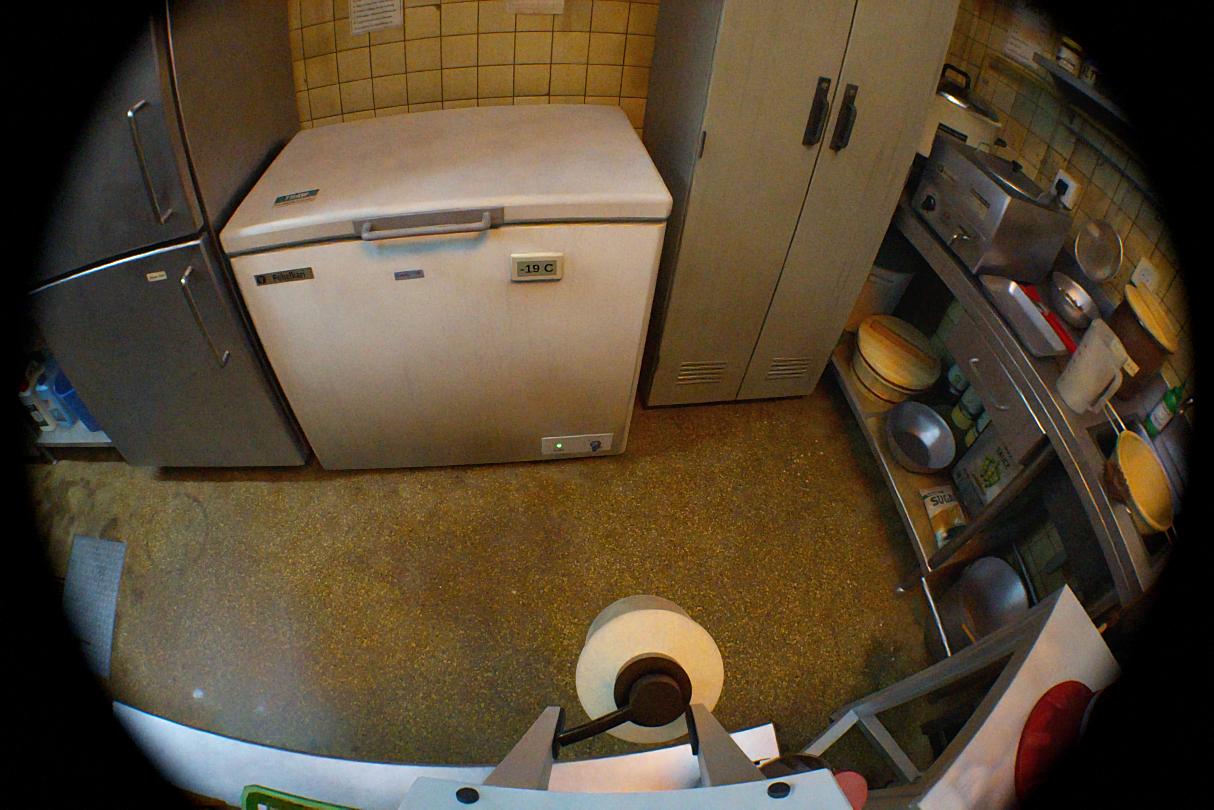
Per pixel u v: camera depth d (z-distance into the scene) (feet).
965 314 3.355
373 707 3.360
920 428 4.846
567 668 3.816
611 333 3.893
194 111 2.146
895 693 2.750
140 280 2.558
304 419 4.039
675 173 3.934
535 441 4.715
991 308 3.090
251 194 2.975
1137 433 2.528
